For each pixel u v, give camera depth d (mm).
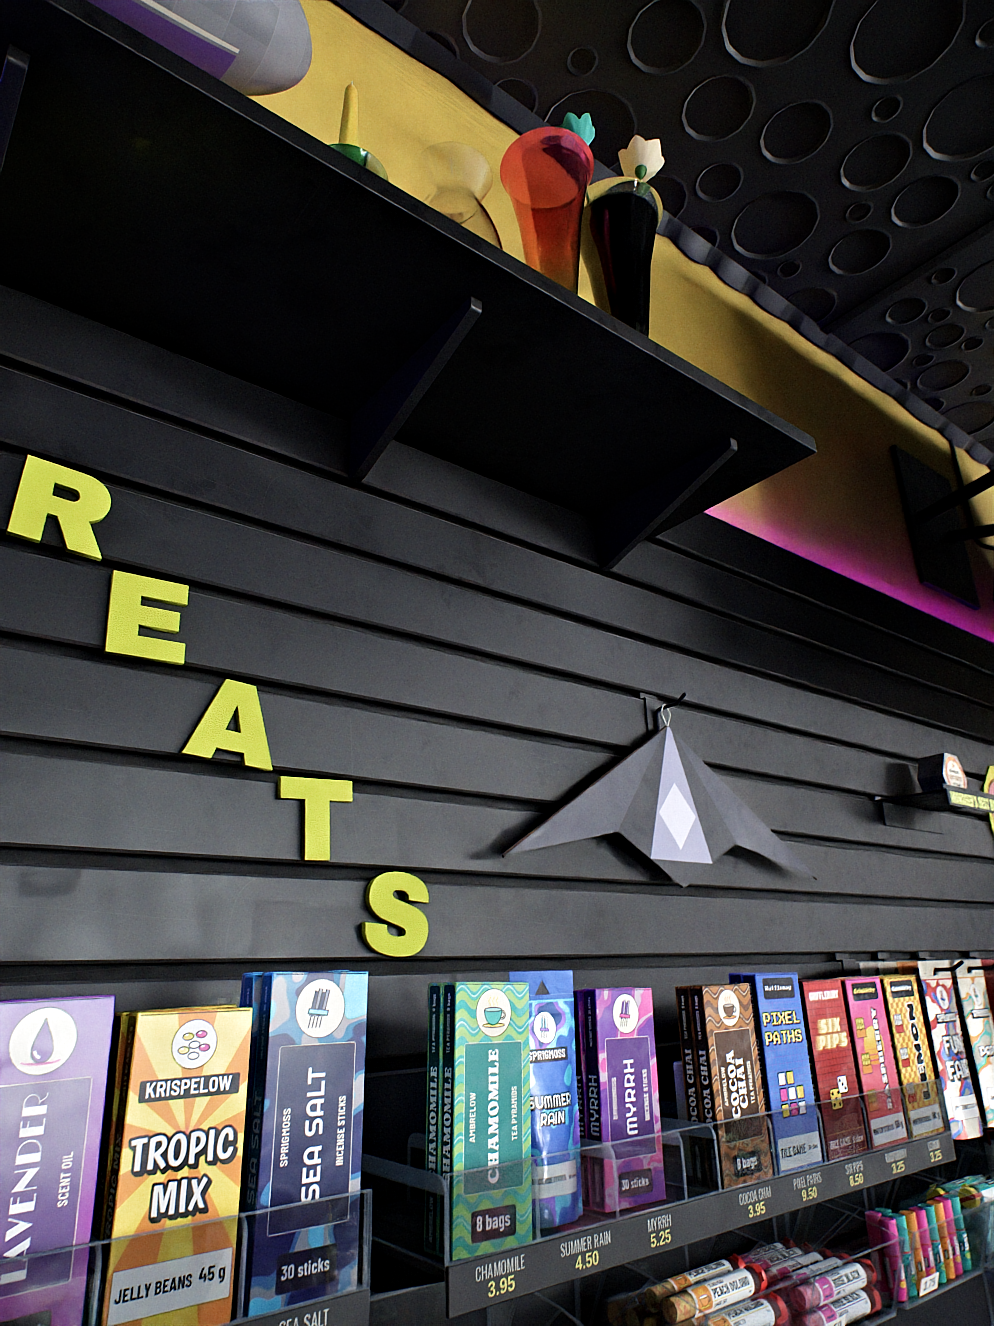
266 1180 465
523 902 834
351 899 723
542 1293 725
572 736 944
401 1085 702
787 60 1195
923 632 1592
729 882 1035
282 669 747
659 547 1150
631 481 1010
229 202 634
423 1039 726
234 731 703
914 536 1724
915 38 1177
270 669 739
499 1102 568
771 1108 727
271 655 744
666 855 949
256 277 702
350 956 708
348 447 866
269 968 679
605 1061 652
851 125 1292
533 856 859
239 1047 477
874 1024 854
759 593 1274
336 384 831
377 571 843
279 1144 475
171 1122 445
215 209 639
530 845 828
